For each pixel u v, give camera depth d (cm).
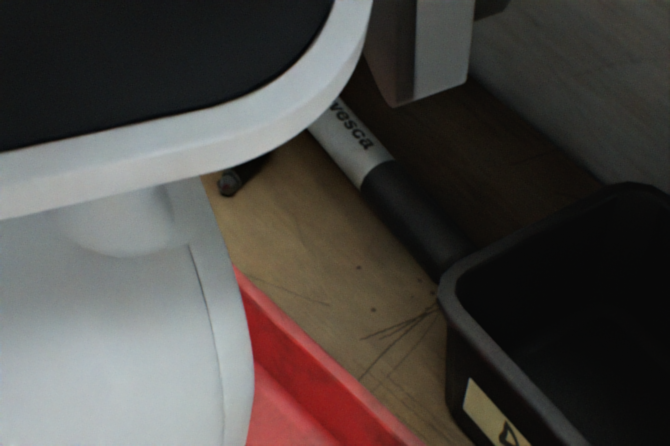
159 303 13.5
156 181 9.7
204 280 14.0
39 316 13.1
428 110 54.3
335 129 51.2
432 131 53.6
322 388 42.5
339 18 10.3
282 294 47.7
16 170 9.3
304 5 10.3
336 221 50.1
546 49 52.2
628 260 46.0
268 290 47.8
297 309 47.3
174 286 13.7
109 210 13.4
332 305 47.5
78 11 10.1
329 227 49.9
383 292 48.0
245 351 14.4
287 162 52.0
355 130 51.0
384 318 47.3
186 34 10.1
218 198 50.5
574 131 53.0
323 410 42.9
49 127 9.5
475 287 42.3
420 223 48.2
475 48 55.8
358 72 55.6
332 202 50.7
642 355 46.3
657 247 44.8
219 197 50.6
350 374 42.0
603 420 44.5
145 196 13.6
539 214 50.9
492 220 50.6
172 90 9.8
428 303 47.8
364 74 55.5
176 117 9.7
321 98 10.1
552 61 52.3
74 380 13.1
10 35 9.9
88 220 13.4
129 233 13.6
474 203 51.1
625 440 44.0
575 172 52.5
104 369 13.1
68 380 13.0
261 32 10.2
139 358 13.3
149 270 13.6
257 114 9.8
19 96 9.6
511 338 45.6
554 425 38.0
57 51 9.8
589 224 44.1
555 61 52.1
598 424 44.4
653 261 45.2
